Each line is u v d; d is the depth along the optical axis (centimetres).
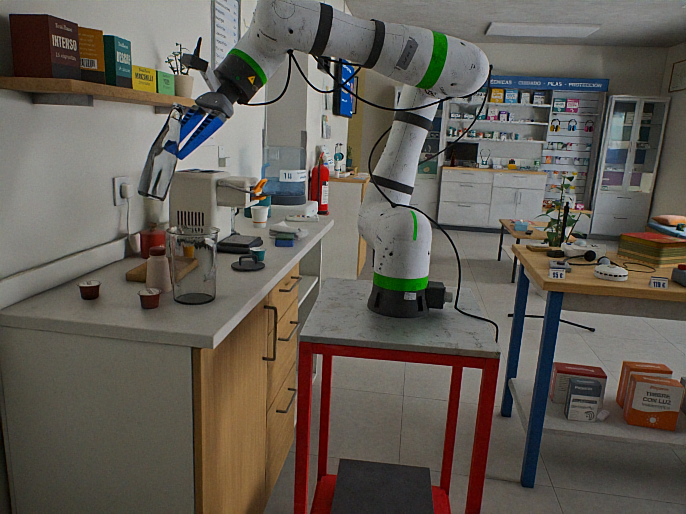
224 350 120.4
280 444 187.6
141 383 109.9
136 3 160.3
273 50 113.4
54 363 112.0
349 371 295.2
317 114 452.6
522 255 220.1
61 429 115.6
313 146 446.7
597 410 209.4
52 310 113.9
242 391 136.9
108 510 118.7
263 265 155.7
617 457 226.3
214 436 118.5
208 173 169.3
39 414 115.6
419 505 144.0
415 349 110.4
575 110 727.7
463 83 118.3
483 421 112.5
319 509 155.0
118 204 157.8
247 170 278.1
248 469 148.6
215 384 116.4
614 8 519.6
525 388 236.8
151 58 171.7
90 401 112.8
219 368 118.1
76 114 136.7
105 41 129.4
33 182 123.3
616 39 671.4
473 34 684.7
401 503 144.4
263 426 161.5
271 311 159.8
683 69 659.7
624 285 180.4
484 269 540.5
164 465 113.7
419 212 124.8
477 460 114.7
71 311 113.8
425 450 224.6
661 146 705.1
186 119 120.6
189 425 110.5
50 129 127.5
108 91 121.0
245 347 136.3
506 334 363.0
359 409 255.2
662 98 683.7
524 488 203.2
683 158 644.1
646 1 488.9
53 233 131.6
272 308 150.4
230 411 128.4
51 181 129.3
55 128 129.2
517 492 200.7
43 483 119.8
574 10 535.2
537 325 383.8
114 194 156.1
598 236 741.1
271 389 167.8
